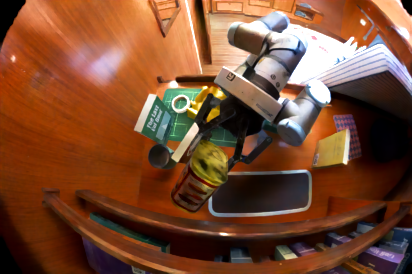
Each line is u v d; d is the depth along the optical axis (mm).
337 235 157
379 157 374
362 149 457
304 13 1633
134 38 361
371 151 445
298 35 176
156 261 96
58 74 141
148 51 469
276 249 184
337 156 326
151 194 490
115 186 359
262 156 498
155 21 451
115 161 365
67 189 183
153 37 476
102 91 287
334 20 1376
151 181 503
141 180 506
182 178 185
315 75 594
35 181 100
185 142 344
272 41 196
